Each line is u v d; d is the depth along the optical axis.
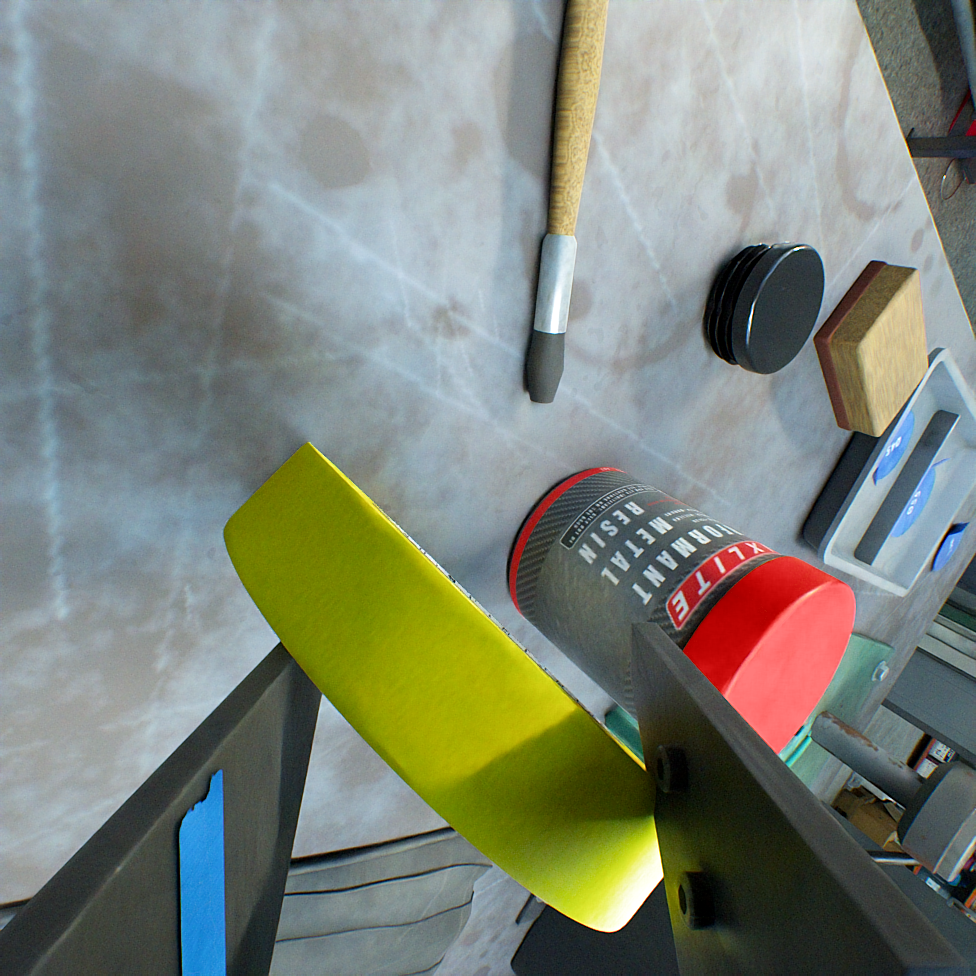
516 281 0.187
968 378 0.443
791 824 0.054
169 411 0.145
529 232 0.183
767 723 0.188
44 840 0.170
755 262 0.229
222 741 0.067
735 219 0.233
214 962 0.065
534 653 0.269
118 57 0.116
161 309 0.136
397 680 0.087
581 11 0.156
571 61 0.161
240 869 0.072
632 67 0.181
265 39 0.128
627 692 0.191
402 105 0.148
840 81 0.236
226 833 0.068
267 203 0.140
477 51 0.153
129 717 0.170
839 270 0.288
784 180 0.240
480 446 0.204
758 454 0.313
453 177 0.163
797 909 0.053
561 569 0.211
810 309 0.245
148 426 0.144
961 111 1.752
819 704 0.509
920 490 0.458
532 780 0.087
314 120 0.139
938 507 0.487
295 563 0.099
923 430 0.421
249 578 0.101
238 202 0.136
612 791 0.091
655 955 0.323
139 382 0.139
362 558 0.095
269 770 0.082
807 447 0.341
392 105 0.147
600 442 0.239
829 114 0.240
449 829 0.282
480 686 0.087
